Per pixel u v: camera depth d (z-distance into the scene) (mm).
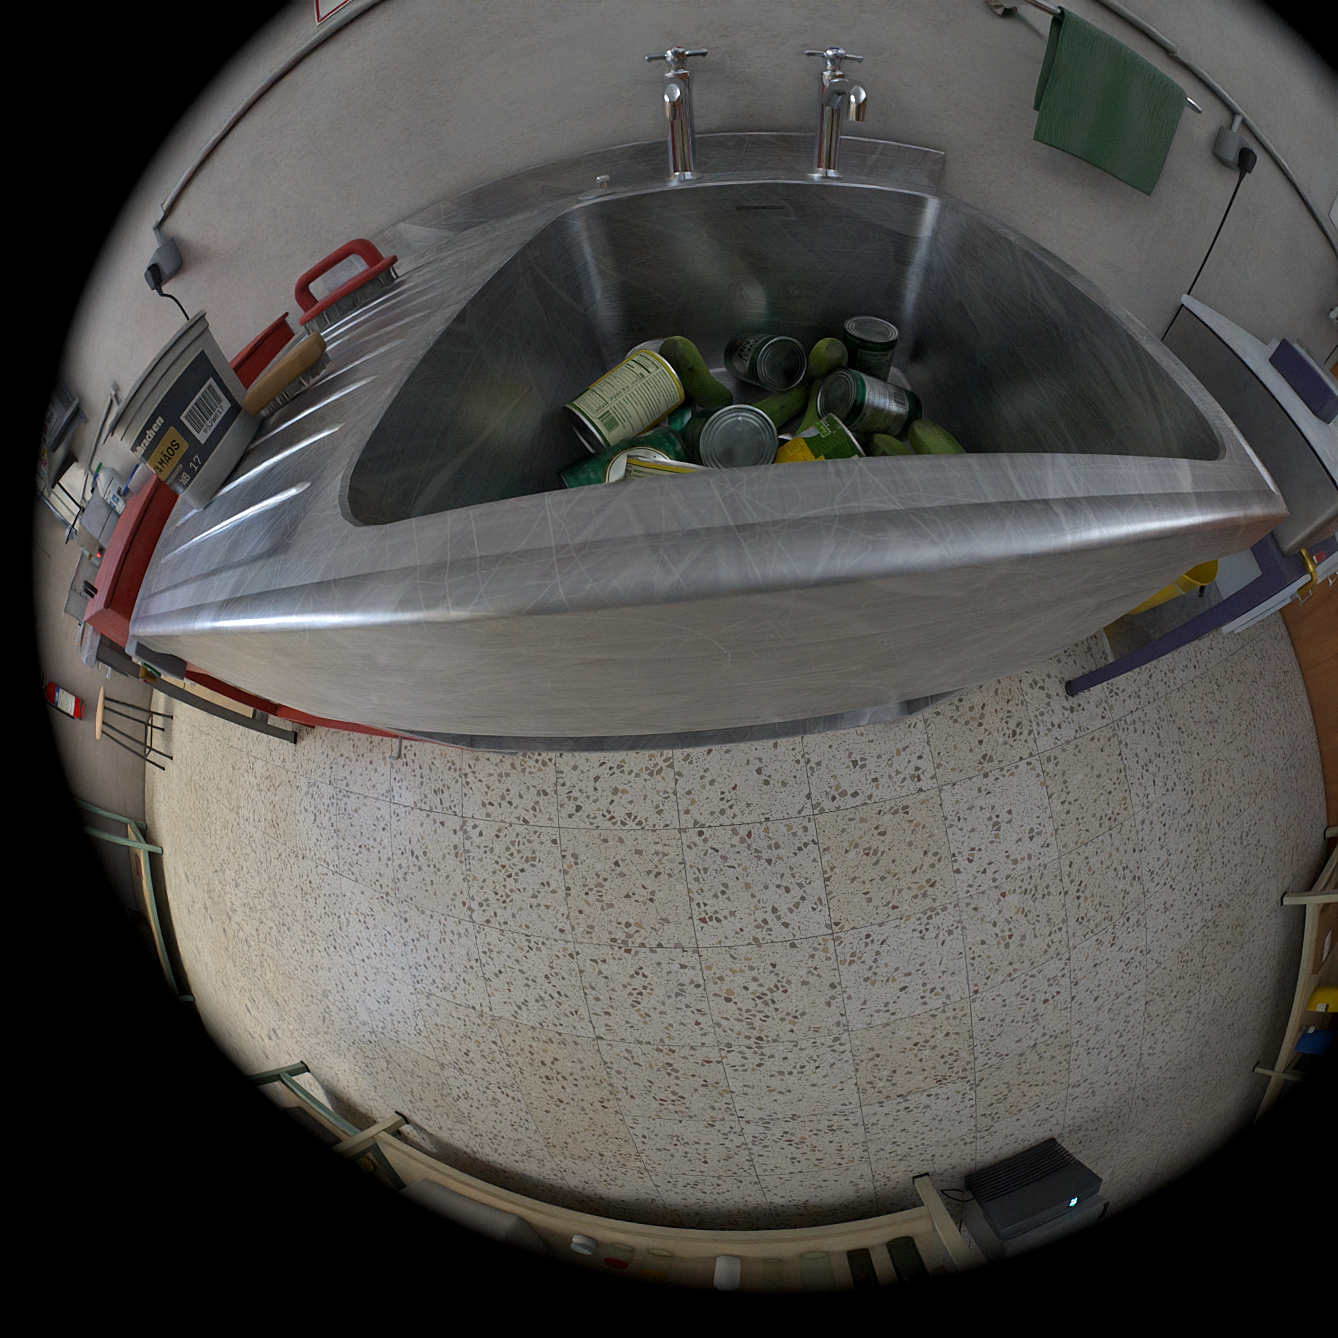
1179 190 312
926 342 502
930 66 252
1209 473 124
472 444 217
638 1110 331
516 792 783
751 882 722
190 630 64
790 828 789
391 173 231
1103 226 436
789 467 110
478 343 215
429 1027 337
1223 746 787
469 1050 334
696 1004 550
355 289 239
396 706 210
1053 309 269
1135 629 838
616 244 391
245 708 552
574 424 381
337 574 89
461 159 269
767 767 859
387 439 140
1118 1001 421
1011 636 209
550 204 357
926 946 628
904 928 657
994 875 708
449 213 323
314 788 648
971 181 411
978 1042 451
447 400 188
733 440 347
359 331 217
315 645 91
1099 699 920
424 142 219
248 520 108
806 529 98
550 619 92
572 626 97
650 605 92
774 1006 556
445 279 246
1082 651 995
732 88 288
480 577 89
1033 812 781
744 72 268
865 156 378
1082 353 253
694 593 92
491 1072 306
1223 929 429
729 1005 554
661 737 704
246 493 120
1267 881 455
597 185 368
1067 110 228
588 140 315
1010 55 207
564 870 701
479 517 100
